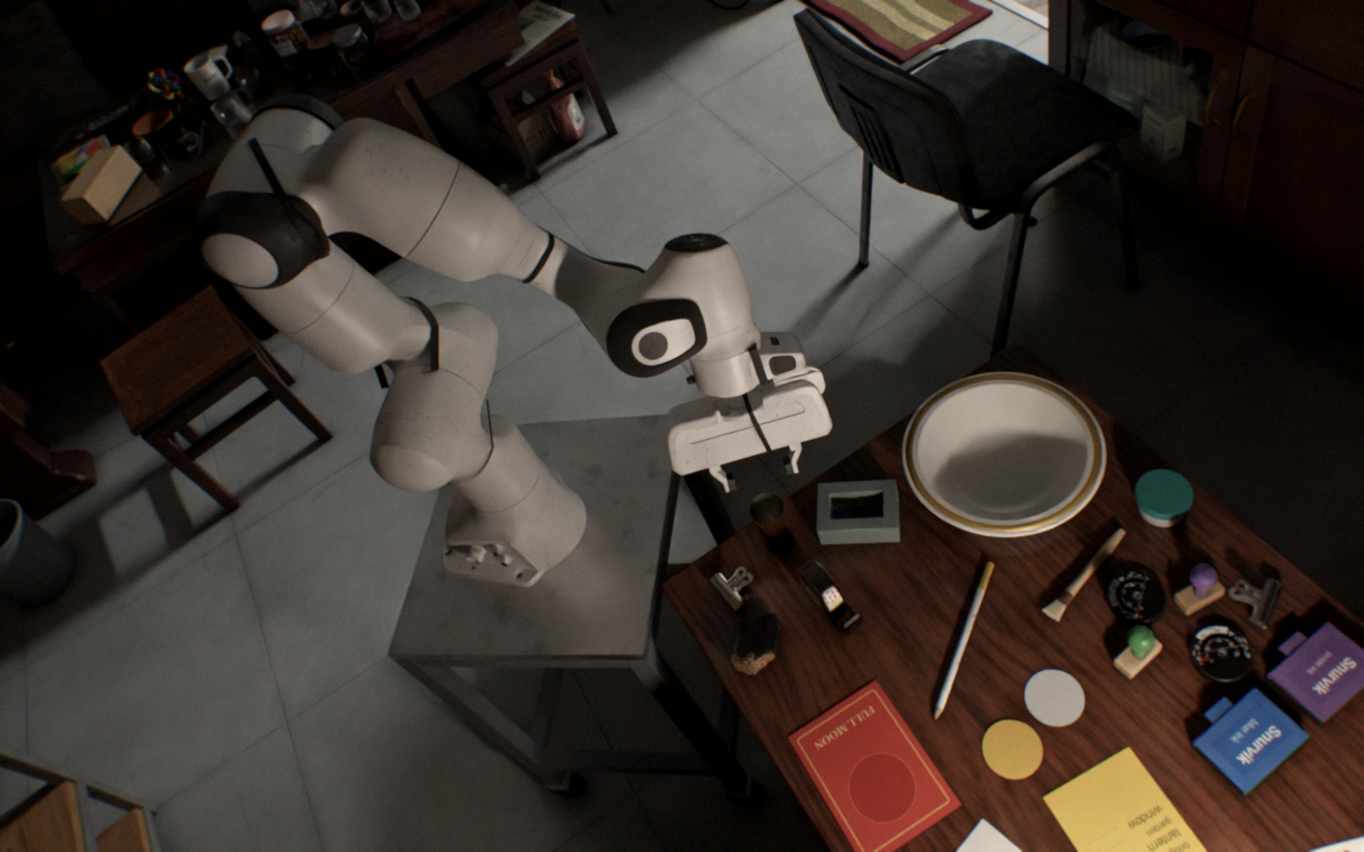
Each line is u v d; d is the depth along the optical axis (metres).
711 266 1.048
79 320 3.372
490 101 2.965
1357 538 1.818
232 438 2.794
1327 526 1.846
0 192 3.260
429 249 0.942
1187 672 1.047
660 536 1.393
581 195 3.072
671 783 1.873
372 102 2.843
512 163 3.256
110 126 2.954
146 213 2.612
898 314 2.439
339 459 2.633
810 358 2.426
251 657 2.308
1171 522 1.141
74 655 2.451
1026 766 1.030
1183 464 2.001
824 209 2.744
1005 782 1.028
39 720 2.354
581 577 1.385
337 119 0.999
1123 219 2.106
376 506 2.496
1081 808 0.991
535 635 1.347
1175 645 1.067
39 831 1.870
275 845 2.000
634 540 1.400
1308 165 1.850
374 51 2.700
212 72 2.828
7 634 2.555
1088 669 1.076
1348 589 1.767
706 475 1.636
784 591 1.227
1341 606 1.046
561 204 3.070
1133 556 1.140
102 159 2.641
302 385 2.857
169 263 3.441
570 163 3.191
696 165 3.015
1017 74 2.166
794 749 1.105
